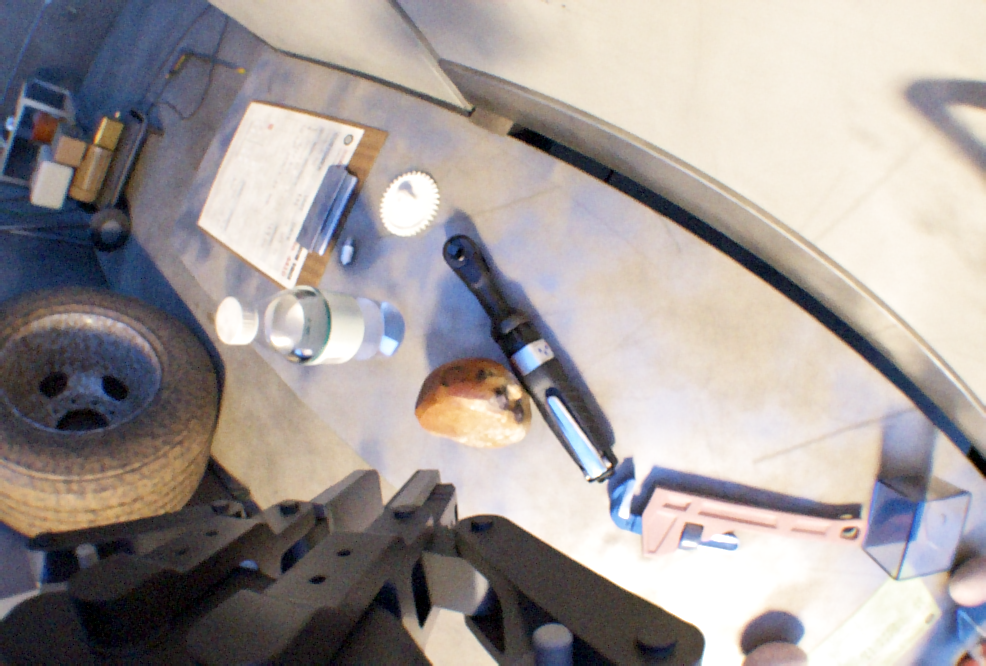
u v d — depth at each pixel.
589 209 0.383
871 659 0.250
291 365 0.490
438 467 0.422
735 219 0.297
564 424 0.336
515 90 0.325
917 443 0.266
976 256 0.109
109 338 1.084
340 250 0.452
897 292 0.198
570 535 0.377
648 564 0.352
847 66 0.099
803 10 0.092
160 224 1.528
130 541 0.060
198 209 0.579
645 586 0.351
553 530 0.383
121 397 1.250
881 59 0.083
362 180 0.461
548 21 0.203
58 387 1.006
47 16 1.776
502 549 0.068
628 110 0.257
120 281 1.669
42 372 0.867
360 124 0.468
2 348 0.648
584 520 0.374
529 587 0.055
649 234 0.365
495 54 0.282
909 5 0.055
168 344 1.157
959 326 0.157
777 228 0.259
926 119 0.086
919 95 0.080
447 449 0.420
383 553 0.059
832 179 0.168
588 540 0.372
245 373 1.269
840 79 0.108
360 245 0.461
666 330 0.358
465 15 0.241
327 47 0.451
